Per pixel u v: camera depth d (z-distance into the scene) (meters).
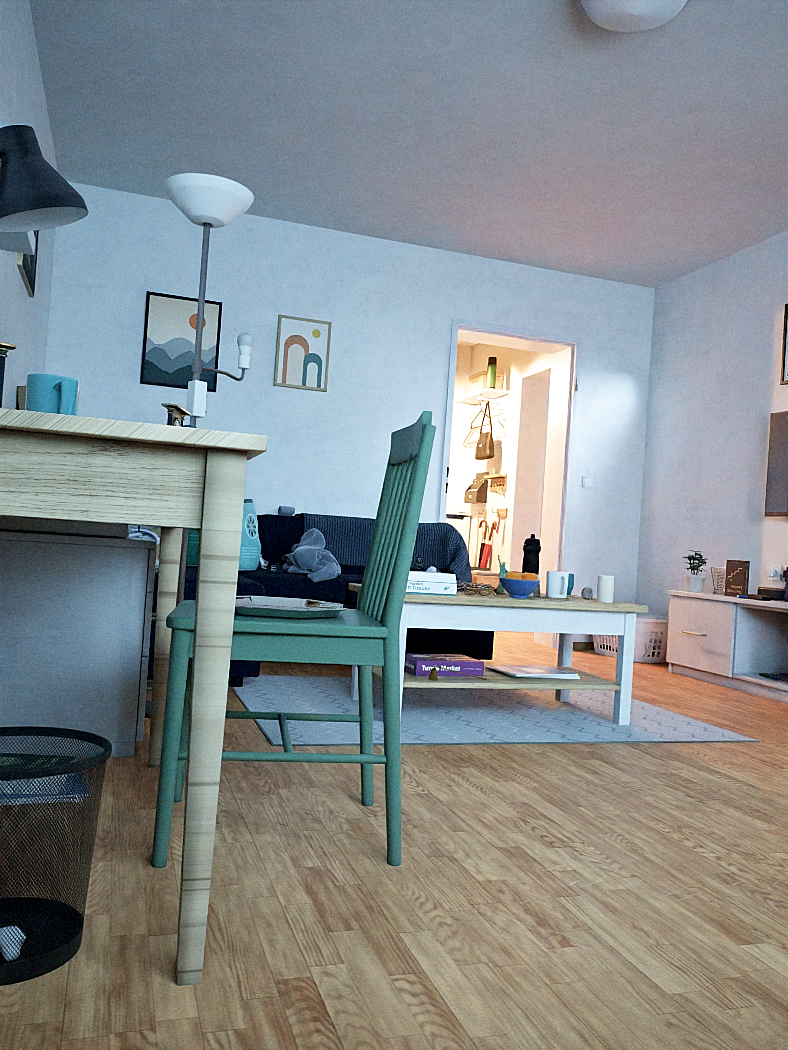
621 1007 1.184
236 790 2.064
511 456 6.961
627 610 3.143
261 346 5.056
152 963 1.217
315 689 3.490
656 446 5.744
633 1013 1.170
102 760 1.217
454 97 3.569
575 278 5.700
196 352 2.905
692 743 2.960
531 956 1.316
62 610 2.241
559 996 1.202
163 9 3.099
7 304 3.112
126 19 3.176
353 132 3.934
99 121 3.995
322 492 5.174
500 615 3.027
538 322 5.617
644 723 3.238
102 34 3.284
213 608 1.166
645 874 1.693
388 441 5.302
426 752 2.573
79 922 1.227
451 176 4.330
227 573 1.171
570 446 5.681
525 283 5.586
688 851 1.845
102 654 2.272
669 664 4.829
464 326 5.449
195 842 1.165
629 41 3.102
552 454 5.869
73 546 2.248
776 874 1.742
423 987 1.202
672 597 4.814
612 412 5.792
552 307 5.648
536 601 3.028
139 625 2.300
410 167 4.259
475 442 7.580
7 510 1.099
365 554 4.924
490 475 7.146
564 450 5.714
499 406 7.211
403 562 1.650
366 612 1.959
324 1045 1.048
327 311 5.178
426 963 1.271
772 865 1.793
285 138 4.039
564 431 5.732
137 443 1.148
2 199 1.155
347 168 4.319
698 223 4.714
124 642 2.289
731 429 5.047
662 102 3.499
